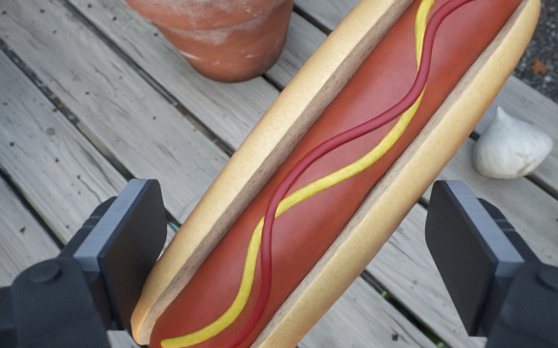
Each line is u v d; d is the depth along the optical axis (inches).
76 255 3.32
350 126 3.99
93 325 2.38
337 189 3.95
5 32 16.32
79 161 14.11
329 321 11.80
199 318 3.90
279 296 4.01
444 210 4.20
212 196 4.10
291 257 3.92
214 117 14.38
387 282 12.08
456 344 11.39
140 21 16.09
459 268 3.81
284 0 11.33
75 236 3.81
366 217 3.91
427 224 4.73
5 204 13.71
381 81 4.03
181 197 13.41
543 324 2.59
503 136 11.62
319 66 4.11
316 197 3.93
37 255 13.03
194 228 4.02
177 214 13.22
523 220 12.47
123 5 16.43
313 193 3.92
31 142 14.48
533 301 2.76
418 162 3.96
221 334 3.87
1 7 16.80
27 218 13.49
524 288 2.87
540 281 2.89
